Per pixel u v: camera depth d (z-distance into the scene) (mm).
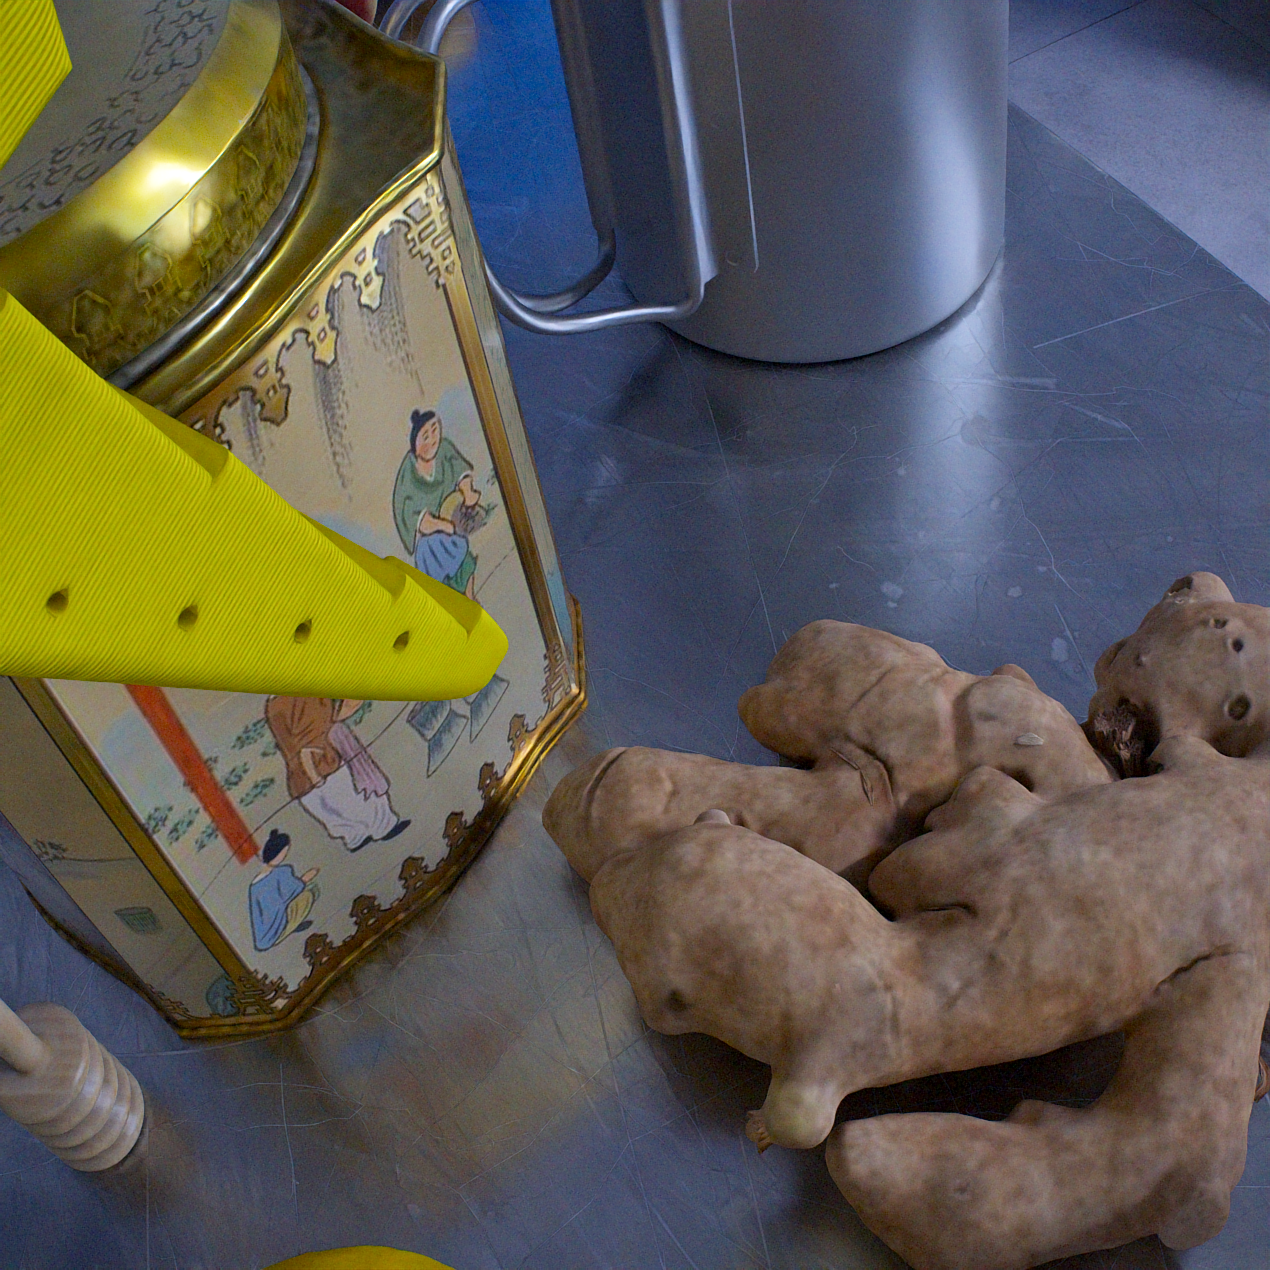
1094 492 294
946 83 279
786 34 261
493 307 234
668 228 307
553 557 272
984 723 239
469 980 253
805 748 250
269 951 239
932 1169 203
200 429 176
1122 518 289
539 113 396
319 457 194
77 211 164
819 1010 208
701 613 291
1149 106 1768
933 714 242
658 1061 239
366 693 104
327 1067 246
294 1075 246
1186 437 299
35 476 74
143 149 169
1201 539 283
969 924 211
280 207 190
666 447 317
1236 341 313
